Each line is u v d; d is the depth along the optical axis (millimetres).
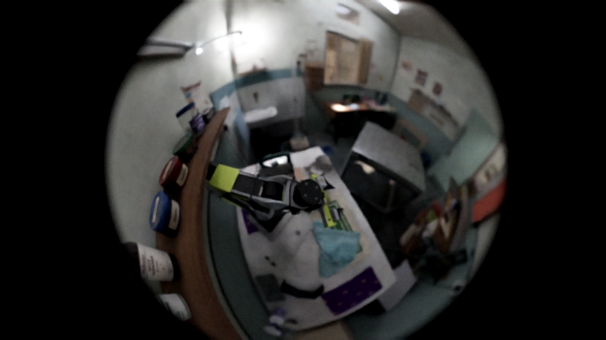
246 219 525
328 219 295
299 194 224
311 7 419
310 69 1299
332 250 406
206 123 298
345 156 1965
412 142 1974
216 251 236
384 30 674
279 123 1852
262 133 1858
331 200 612
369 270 324
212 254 206
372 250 402
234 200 319
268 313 159
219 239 295
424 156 1548
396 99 1980
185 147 158
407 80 1393
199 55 209
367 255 389
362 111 1861
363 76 1488
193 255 61
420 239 597
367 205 1360
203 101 385
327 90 1683
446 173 1050
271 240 464
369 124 1269
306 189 236
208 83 412
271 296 247
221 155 587
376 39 905
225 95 733
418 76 1053
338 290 275
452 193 454
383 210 1182
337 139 2284
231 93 915
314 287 301
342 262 375
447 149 1007
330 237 473
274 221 508
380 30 700
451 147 847
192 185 138
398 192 1444
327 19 625
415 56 776
